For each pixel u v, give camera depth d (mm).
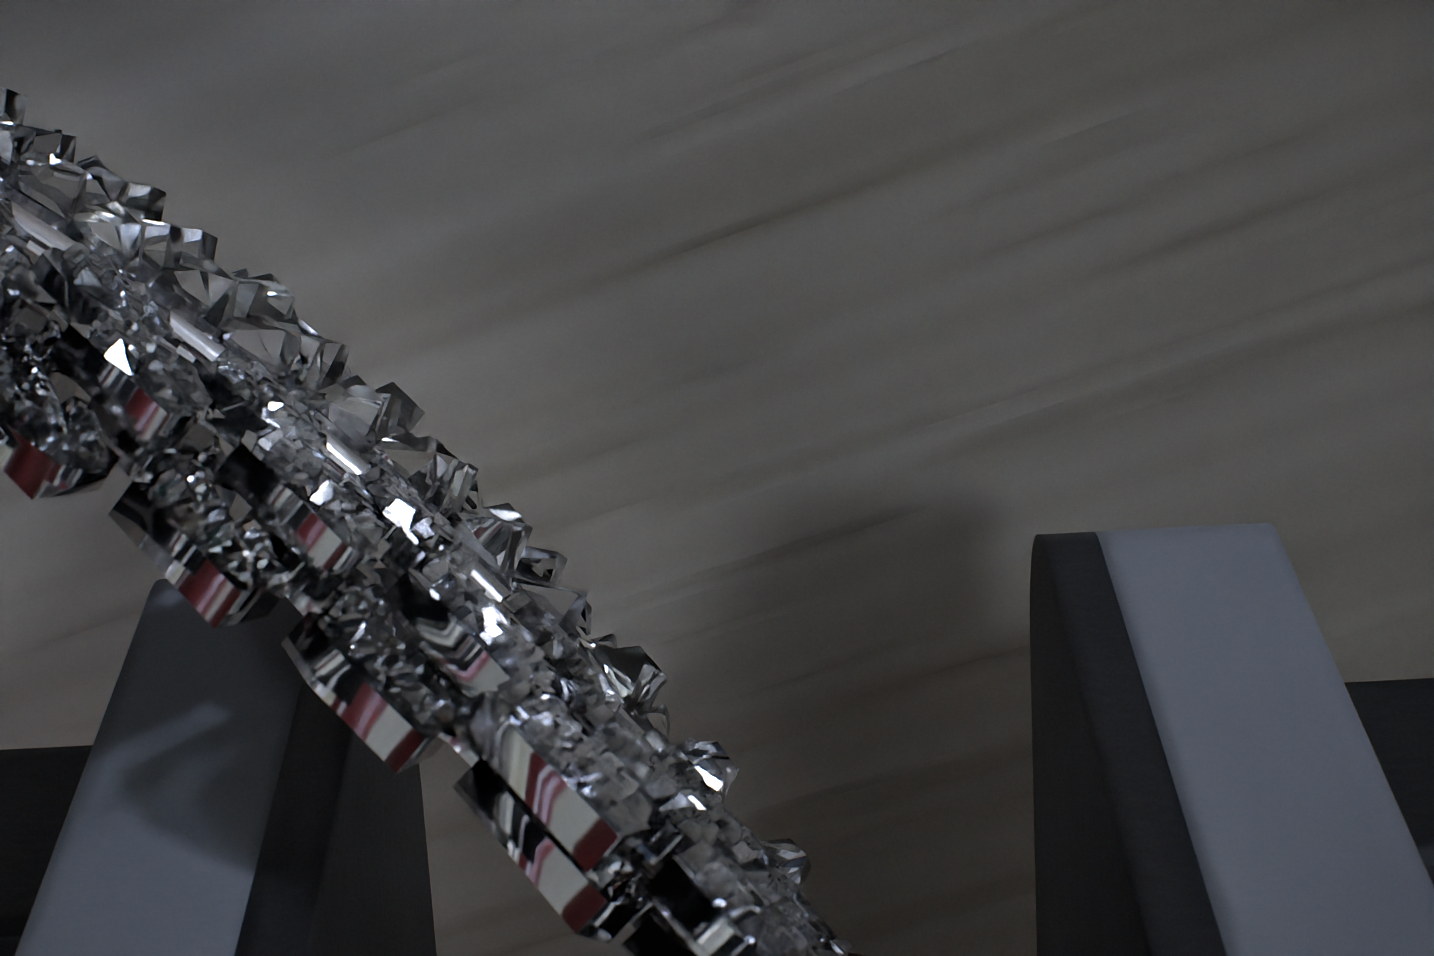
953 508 128
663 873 76
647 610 132
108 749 88
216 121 123
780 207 122
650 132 121
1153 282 121
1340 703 87
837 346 125
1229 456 125
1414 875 78
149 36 122
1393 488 124
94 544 135
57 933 79
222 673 92
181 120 124
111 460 83
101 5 122
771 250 123
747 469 128
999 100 118
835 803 136
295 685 91
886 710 133
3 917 88
